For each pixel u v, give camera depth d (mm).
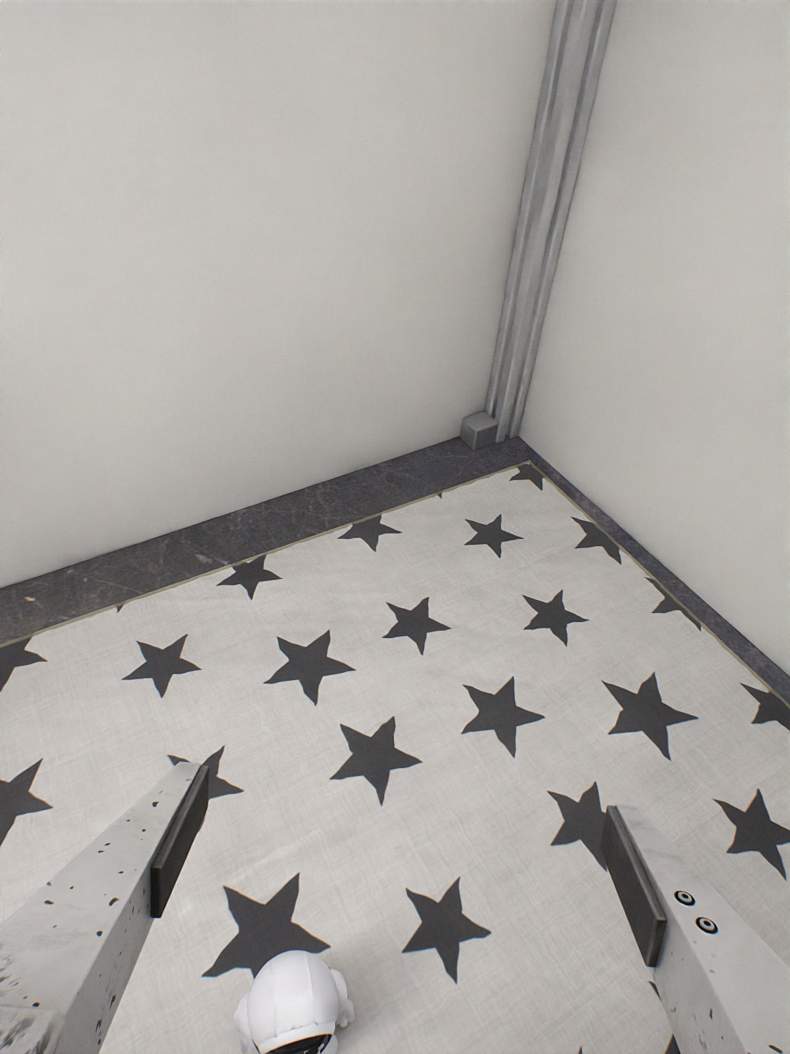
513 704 502
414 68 458
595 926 401
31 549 552
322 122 450
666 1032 367
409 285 570
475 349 658
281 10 398
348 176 482
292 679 510
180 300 479
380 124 470
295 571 586
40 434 492
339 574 585
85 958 103
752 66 407
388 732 482
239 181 447
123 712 486
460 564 599
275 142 443
